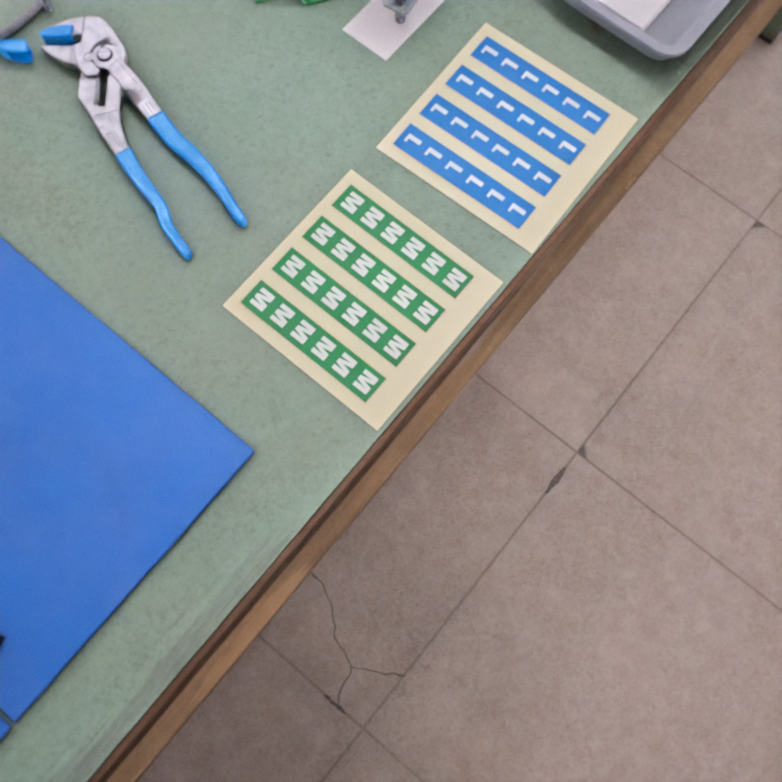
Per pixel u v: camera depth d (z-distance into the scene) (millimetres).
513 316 1247
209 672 1105
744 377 1453
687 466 1409
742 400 1441
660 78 732
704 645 1329
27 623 598
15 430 637
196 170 699
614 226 1532
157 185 701
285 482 632
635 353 1464
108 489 625
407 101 725
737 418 1432
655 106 724
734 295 1495
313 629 1333
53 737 581
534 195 699
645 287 1499
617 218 1537
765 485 1400
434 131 715
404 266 680
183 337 664
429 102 723
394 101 724
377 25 746
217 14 749
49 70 732
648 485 1399
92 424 638
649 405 1438
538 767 1278
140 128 716
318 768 1276
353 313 668
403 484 1398
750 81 1619
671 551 1369
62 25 725
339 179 703
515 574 1358
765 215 1540
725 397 1442
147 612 605
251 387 652
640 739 1290
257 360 658
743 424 1429
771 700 1306
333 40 742
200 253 684
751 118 1597
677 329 1477
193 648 598
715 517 1385
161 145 711
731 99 1608
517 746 1286
